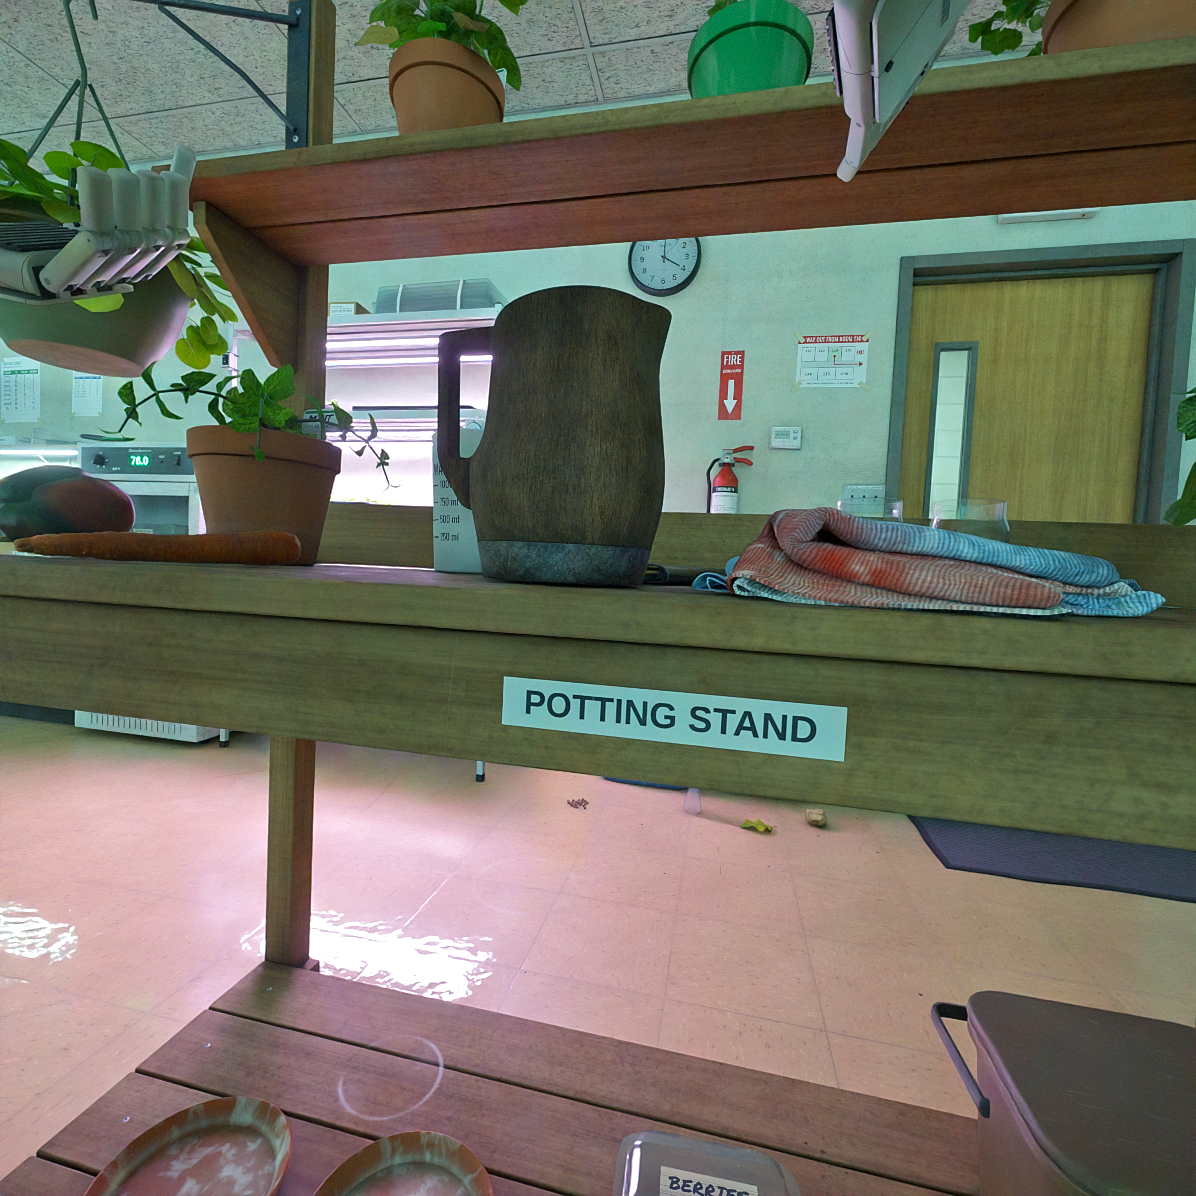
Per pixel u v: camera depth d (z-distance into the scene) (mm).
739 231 668
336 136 2956
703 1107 645
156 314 762
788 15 524
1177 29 465
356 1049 699
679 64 2447
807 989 1226
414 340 2449
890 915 1513
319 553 825
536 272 2763
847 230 2465
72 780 2129
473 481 372
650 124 516
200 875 1547
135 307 736
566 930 1387
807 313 2509
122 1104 616
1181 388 2219
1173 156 523
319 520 610
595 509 343
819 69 2439
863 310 2461
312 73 791
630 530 360
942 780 252
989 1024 514
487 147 552
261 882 1528
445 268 2862
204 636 333
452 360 409
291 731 322
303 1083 651
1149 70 438
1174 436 2228
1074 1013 533
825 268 2488
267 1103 600
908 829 2047
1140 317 2346
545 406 343
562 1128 613
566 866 1683
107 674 349
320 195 638
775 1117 637
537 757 292
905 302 2415
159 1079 653
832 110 489
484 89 617
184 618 336
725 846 1854
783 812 2143
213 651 332
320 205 656
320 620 317
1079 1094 447
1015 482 2459
